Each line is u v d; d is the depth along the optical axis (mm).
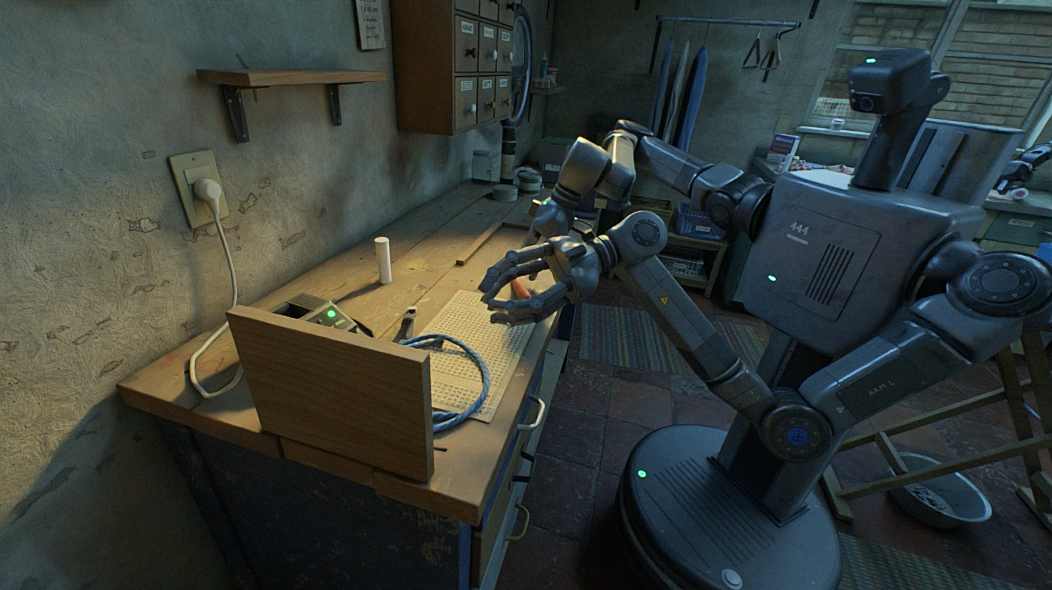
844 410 675
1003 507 1560
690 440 1415
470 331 803
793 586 1023
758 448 1185
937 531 1460
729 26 2497
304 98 884
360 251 1097
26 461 549
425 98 1175
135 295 641
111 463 654
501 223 1316
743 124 2704
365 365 448
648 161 1102
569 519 1418
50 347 552
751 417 727
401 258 1075
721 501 1216
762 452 1175
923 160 775
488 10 1263
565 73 2868
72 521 616
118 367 637
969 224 668
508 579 1241
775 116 2634
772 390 768
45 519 582
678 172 1046
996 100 3443
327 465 558
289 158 877
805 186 786
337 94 947
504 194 1554
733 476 1276
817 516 1194
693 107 2283
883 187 729
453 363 716
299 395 508
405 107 1203
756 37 2484
